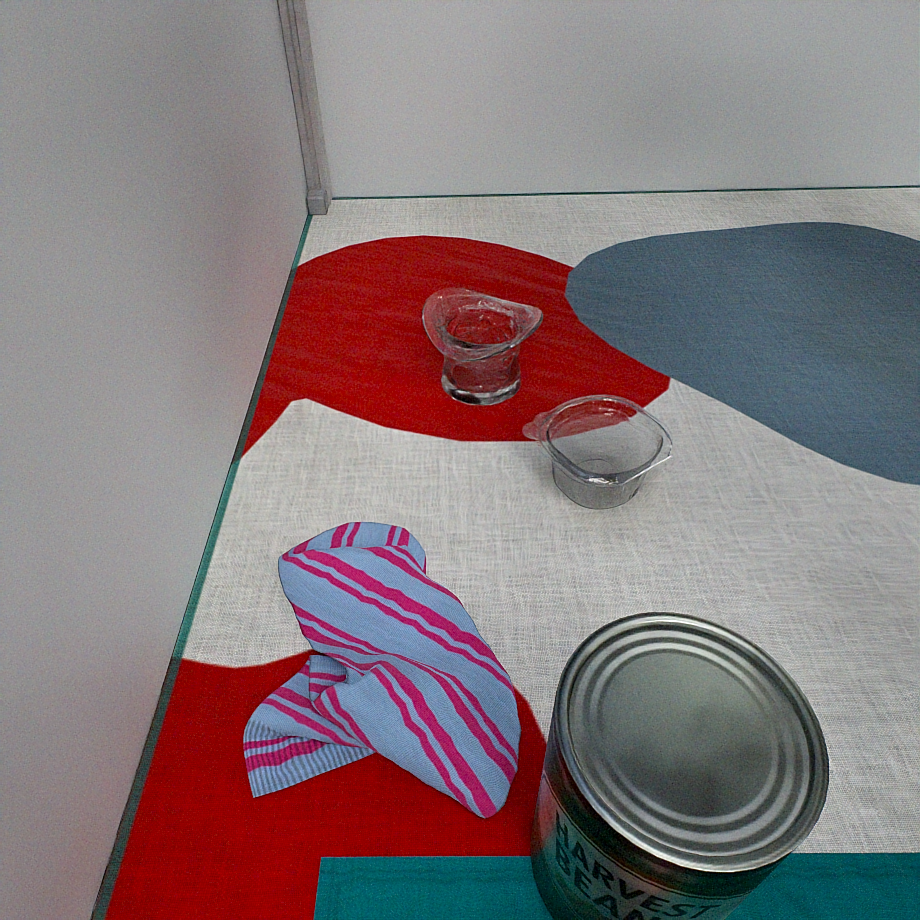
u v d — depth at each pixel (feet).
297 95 2.023
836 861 0.853
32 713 0.717
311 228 2.143
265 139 1.708
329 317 1.772
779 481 1.330
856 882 0.837
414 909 0.822
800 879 0.840
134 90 0.988
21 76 0.724
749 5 1.947
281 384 1.571
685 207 2.220
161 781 0.936
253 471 1.367
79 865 0.798
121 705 0.907
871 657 1.057
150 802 0.916
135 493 0.962
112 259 0.911
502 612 1.124
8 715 0.678
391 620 1.090
